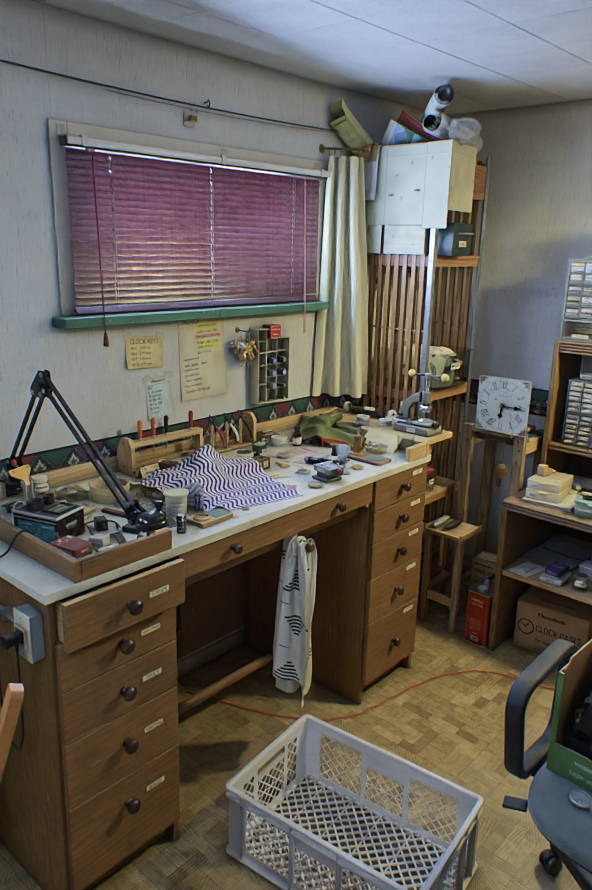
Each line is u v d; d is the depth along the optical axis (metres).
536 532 3.199
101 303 2.219
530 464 3.490
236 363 2.758
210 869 1.994
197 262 2.463
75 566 1.611
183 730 2.546
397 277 2.981
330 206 2.897
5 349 2.072
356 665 2.673
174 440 2.604
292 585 2.231
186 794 2.256
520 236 3.318
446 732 2.569
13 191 2.002
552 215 3.205
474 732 2.573
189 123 2.384
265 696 2.744
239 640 3.082
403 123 2.892
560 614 2.983
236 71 2.490
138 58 2.207
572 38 2.163
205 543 1.901
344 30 2.116
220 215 2.502
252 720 2.606
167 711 1.928
